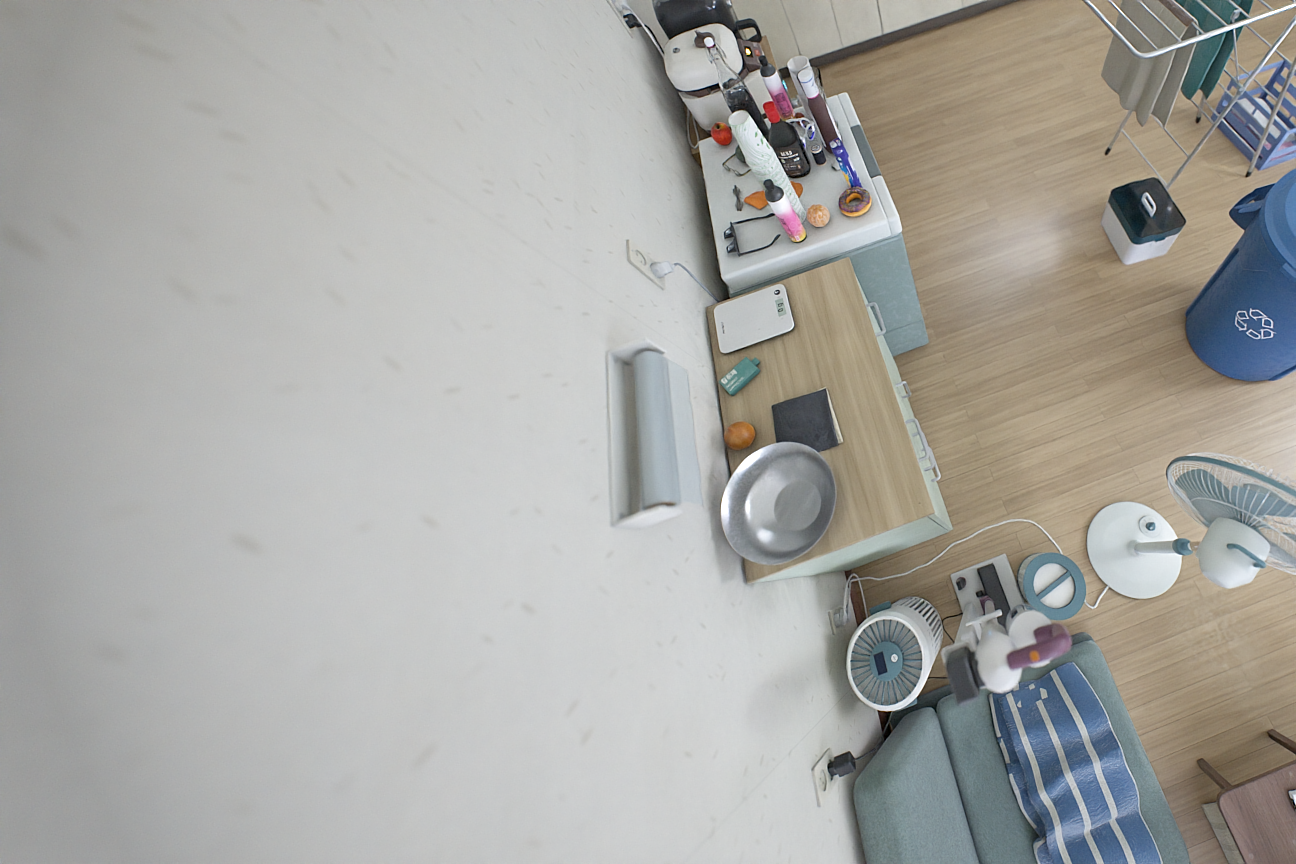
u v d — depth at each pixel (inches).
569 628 21.63
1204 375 75.45
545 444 23.99
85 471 10.97
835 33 113.43
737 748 30.15
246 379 14.15
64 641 10.01
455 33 28.31
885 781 40.79
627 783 21.69
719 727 29.19
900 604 56.87
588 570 23.81
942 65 115.91
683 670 27.89
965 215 94.99
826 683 46.96
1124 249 83.66
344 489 15.49
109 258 12.43
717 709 29.61
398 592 15.91
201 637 11.72
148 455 11.92
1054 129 102.34
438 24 27.20
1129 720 52.58
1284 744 53.00
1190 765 55.70
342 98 20.11
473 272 23.46
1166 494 68.60
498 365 22.94
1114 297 83.25
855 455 41.48
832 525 39.15
